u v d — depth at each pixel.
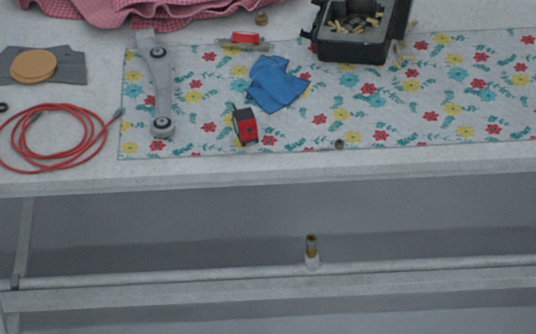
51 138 3.483
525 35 3.657
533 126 3.436
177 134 3.471
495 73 3.567
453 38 3.662
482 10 3.732
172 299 3.922
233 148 3.430
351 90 3.549
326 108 3.497
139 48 3.643
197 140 3.454
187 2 3.706
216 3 3.738
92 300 3.917
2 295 3.936
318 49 3.593
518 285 3.913
